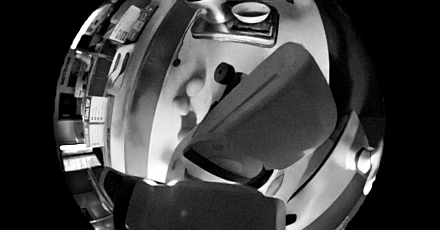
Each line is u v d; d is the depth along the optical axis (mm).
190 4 296
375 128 361
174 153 172
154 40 390
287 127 57
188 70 514
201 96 498
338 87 936
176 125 530
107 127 383
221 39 469
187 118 515
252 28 403
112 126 400
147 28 349
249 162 91
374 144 300
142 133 510
